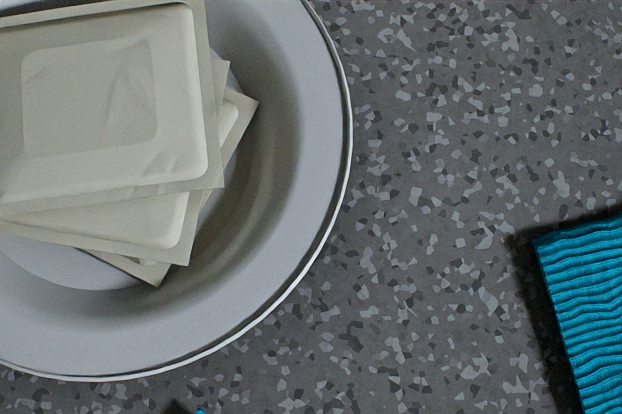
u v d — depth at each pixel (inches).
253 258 11.32
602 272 11.69
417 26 12.77
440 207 12.13
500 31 12.75
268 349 11.68
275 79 12.02
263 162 11.94
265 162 11.92
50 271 11.72
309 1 12.86
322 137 11.69
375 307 11.81
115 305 11.40
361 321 11.76
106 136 11.41
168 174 11.38
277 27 12.07
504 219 12.09
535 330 11.72
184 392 11.54
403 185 12.20
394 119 12.43
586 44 12.71
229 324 11.12
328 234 11.39
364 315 11.78
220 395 11.53
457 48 12.69
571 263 11.73
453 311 11.79
